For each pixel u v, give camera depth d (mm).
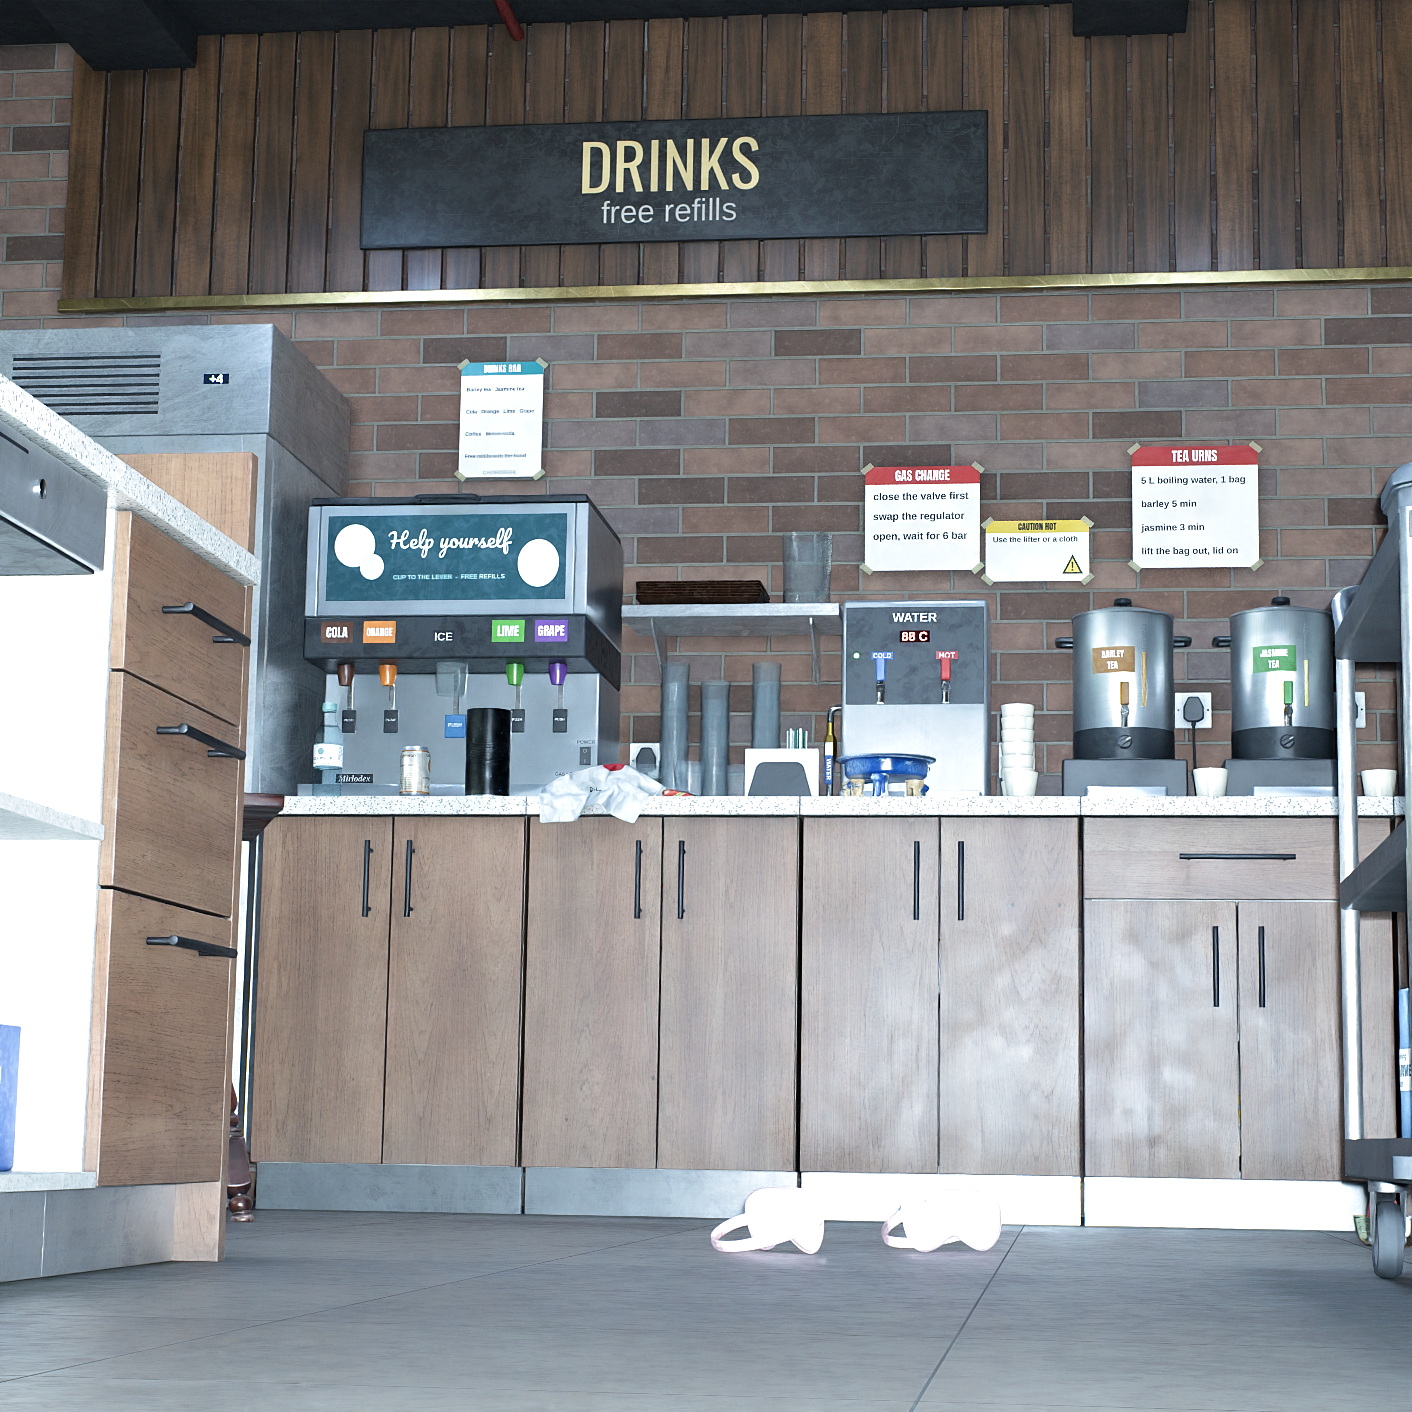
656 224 6944
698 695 6784
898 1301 2906
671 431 6897
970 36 6937
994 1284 3292
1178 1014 5780
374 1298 2806
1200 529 6662
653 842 5982
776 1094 5863
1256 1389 1916
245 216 7114
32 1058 3138
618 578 6698
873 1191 5864
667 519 6863
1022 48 6914
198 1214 3553
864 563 6781
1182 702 6598
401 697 6487
